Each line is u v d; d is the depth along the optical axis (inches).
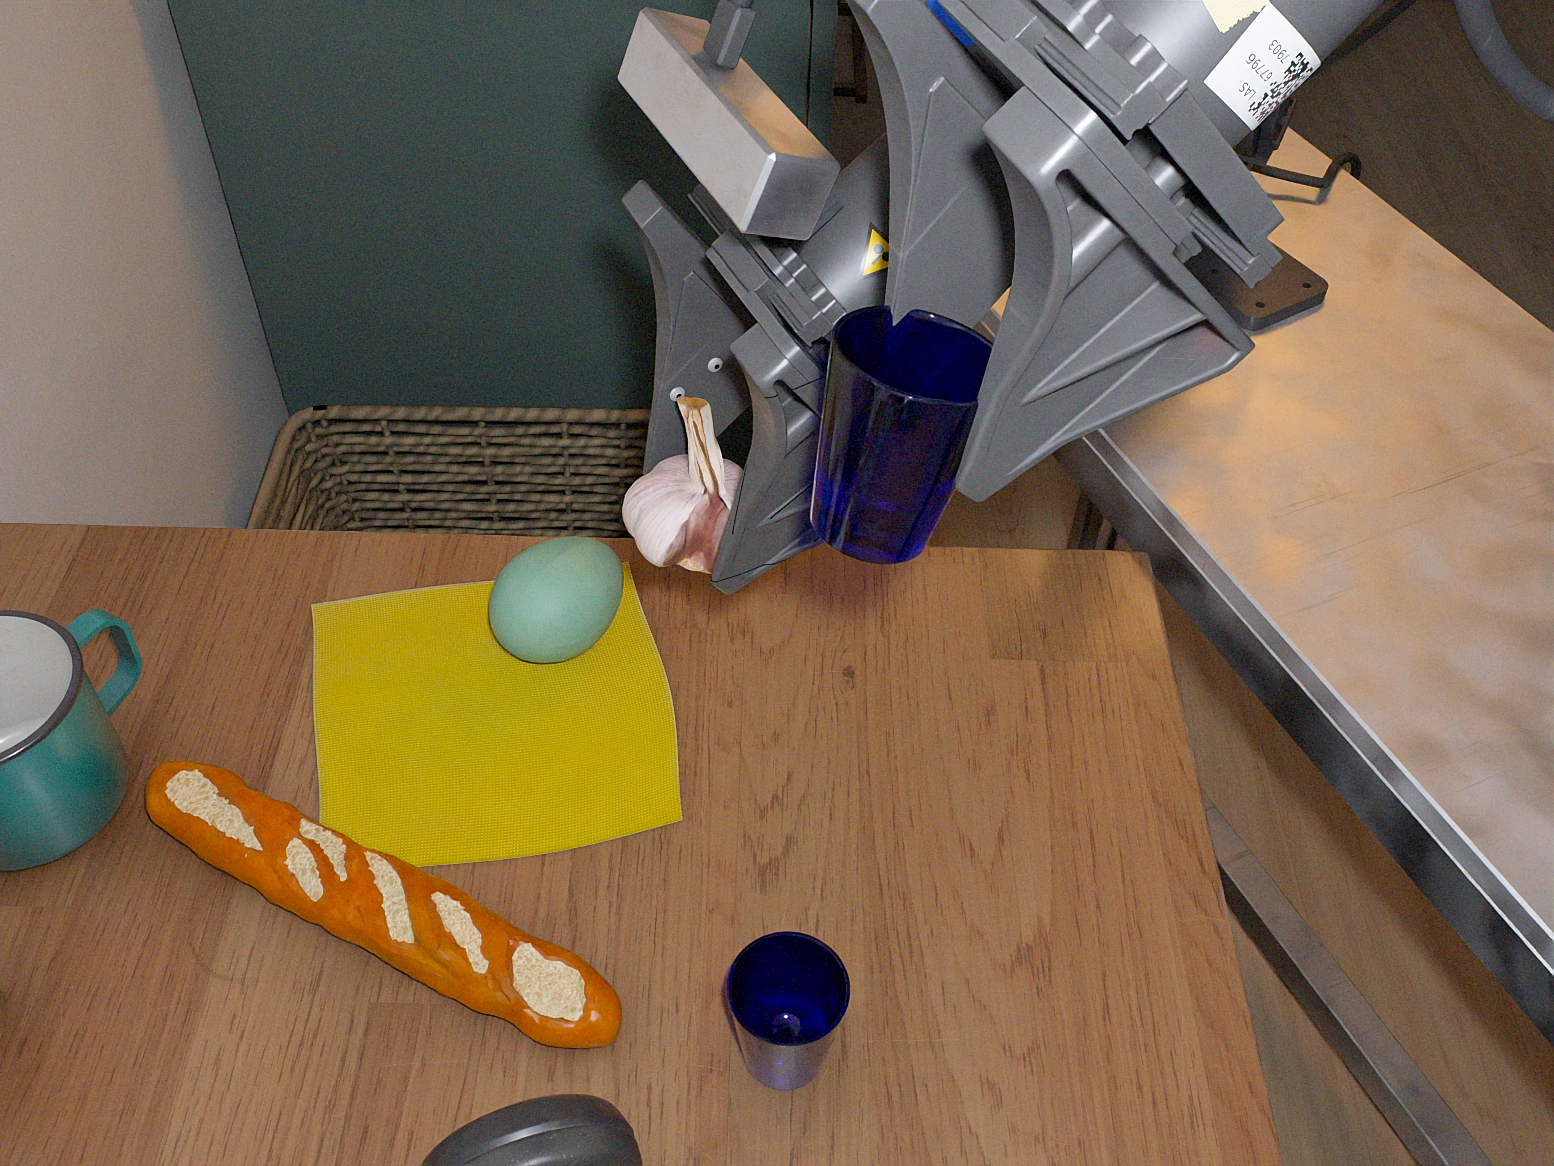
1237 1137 23.01
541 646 27.68
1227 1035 24.16
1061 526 73.62
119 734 27.76
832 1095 23.32
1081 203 12.36
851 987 24.59
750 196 15.74
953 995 24.53
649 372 50.68
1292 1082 54.15
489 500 55.38
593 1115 20.43
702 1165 22.52
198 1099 23.03
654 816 26.71
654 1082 23.39
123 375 40.22
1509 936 25.31
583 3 40.90
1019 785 27.45
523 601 27.47
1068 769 27.73
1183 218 12.11
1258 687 30.02
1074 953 25.11
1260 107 12.62
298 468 48.47
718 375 21.66
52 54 35.83
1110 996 24.59
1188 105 11.71
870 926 25.37
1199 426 32.74
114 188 39.39
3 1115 22.79
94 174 38.20
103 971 24.47
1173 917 25.63
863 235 18.54
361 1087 23.23
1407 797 26.60
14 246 34.25
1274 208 13.11
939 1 12.16
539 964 23.83
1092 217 12.25
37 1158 22.36
